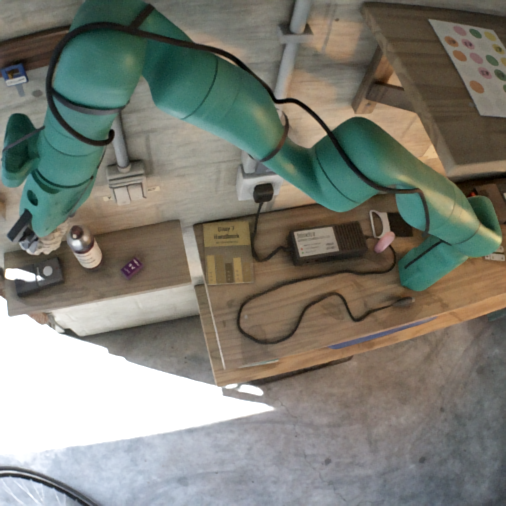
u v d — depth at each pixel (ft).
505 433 5.926
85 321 5.171
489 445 5.836
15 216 2.640
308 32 1.770
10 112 1.806
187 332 6.015
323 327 3.270
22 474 4.438
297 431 5.686
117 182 2.410
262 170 2.618
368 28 1.892
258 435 5.612
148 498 5.118
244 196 2.972
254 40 1.840
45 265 2.970
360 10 1.758
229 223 3.465
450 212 2.041
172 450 5.405
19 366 5.516
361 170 1.586
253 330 3.202
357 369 6.091
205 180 2.891
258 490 5.331
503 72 1.661
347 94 2.364
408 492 5.485
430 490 5.516
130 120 2.143
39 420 5.290
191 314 5.992
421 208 1.934
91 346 5.771
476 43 1.710
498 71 1.656
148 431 5.458
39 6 1.344
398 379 6.097
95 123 1.246
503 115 1.548
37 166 1.442
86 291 3.022
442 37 1.679
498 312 6.043
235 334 3.176
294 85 2.202
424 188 1.823
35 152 1.411
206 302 4.786
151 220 3.217
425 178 1.832
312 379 5.973
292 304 3.308
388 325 3.332
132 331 5.924
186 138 2.416
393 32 1.651
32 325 5.754
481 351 6.393
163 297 4.998
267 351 3.158
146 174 2.645
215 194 3.099
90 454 5.231
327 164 1.644
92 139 1.334
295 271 3.406
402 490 5.491
